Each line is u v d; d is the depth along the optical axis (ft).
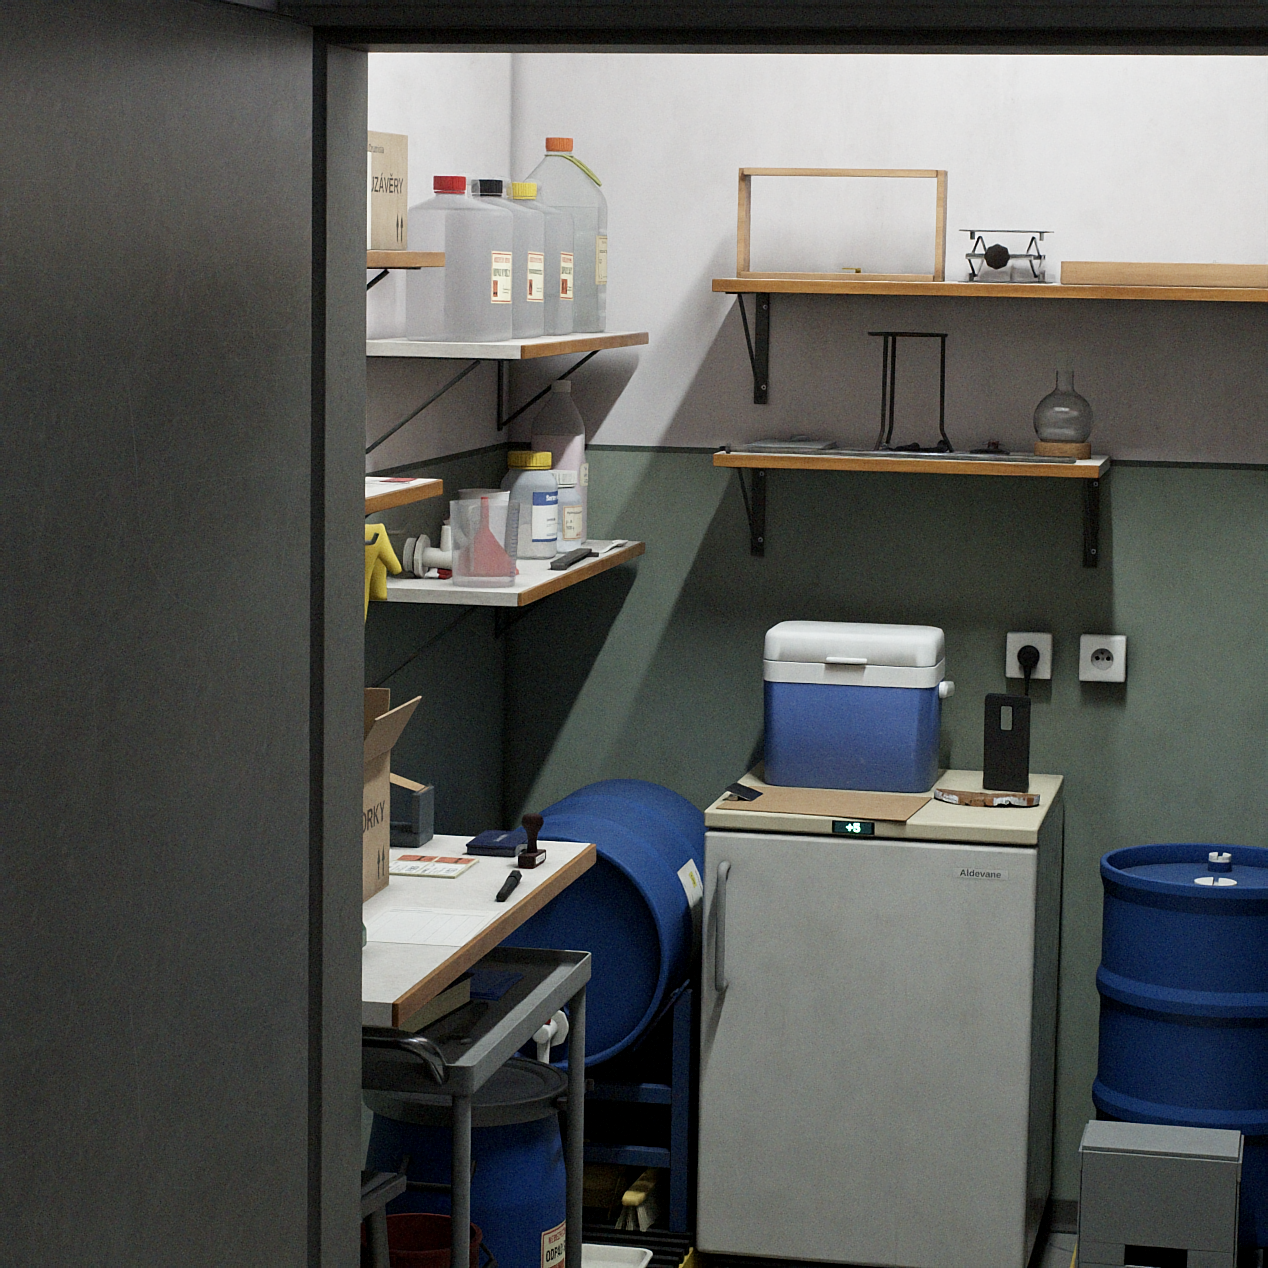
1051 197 18.425
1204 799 18.631
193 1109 9.838
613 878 17.275
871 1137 17.287
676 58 18.792
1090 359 18.482
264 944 10.383
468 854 14.517
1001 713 18.826
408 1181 15.324
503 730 19.455
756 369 18.885
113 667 9.081
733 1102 17.428
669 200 18.897
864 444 18.816
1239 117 18.152
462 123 17.958
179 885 9.643
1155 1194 16.860
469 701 18.632
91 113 8.761
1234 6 9.956
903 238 18.631
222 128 9.705
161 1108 9.583
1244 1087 17.409
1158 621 18.571
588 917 17.329
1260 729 18.517
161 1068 9.569
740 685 19.139
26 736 8.534
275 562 10.323
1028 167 18.433
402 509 17.092
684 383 19.002
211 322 9.689
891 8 10.183
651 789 18.999
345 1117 11.389
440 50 10.935
